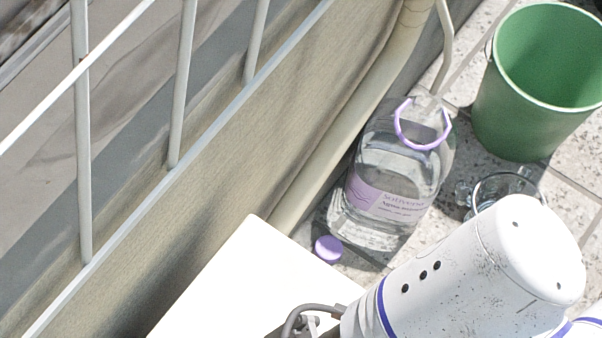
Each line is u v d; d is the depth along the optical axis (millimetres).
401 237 2072
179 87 940
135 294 1294
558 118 1978
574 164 2176
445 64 1710
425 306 864
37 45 1048
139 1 1090
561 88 2180
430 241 2074
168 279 1394
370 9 1453
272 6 1103
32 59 1052
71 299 1083
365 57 1621
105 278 1142
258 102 1245
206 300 1278
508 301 821
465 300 839
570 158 2181
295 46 1235
